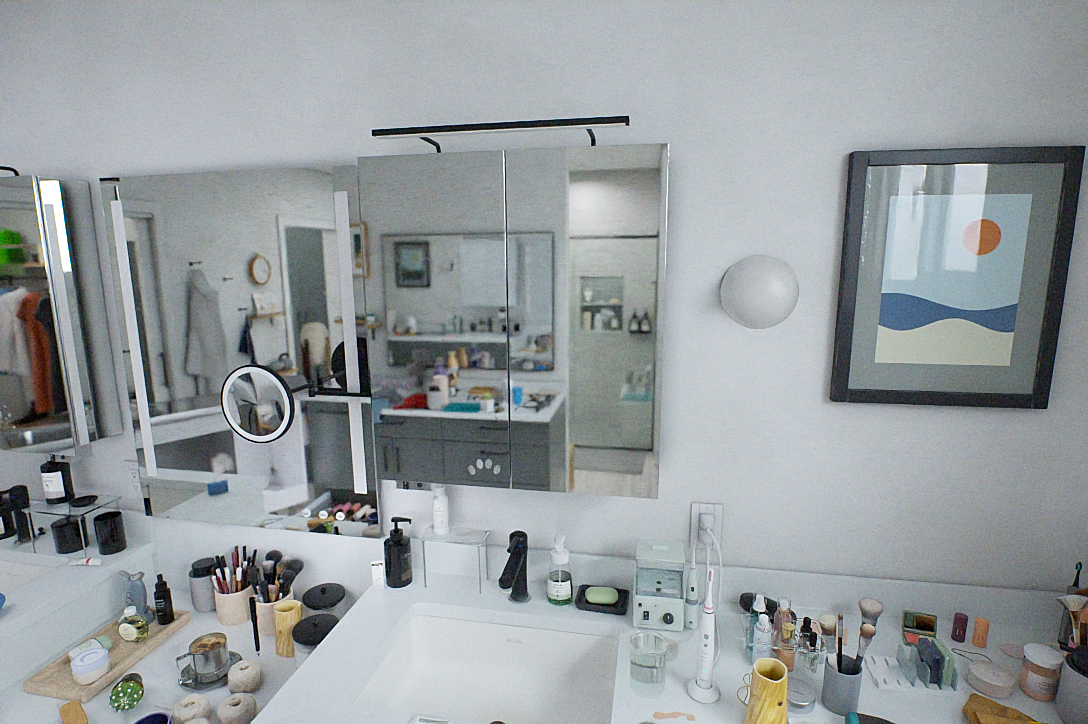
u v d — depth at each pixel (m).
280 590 1.482
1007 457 1.206
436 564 1.504
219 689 1.296
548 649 1.336
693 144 1.214
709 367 1.291
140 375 1.554
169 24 1.388
